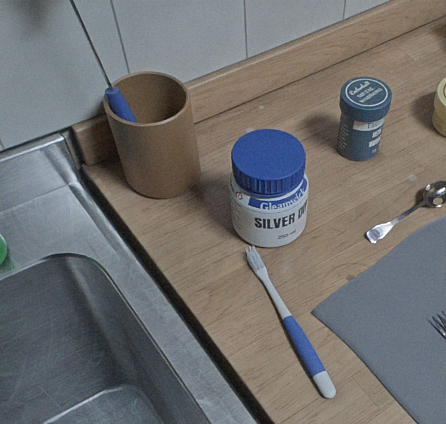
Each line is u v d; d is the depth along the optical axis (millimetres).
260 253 612
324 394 517
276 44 719
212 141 704
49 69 576
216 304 574
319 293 586
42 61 567
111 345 759
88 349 755
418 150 707
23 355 694
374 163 692
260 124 724
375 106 631
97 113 639
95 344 754
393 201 659
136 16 590
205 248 613
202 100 699
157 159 600
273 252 613
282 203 564
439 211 653
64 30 559
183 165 622
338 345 553
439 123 717
